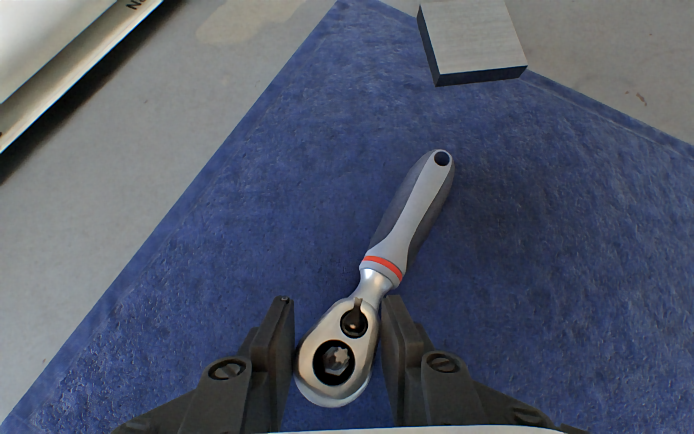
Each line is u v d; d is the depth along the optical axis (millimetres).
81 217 189
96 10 208
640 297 187
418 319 177
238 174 197
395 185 200
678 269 193
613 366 175
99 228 188
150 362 165
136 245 186
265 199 193
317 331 124
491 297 183
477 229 194
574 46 246
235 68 225
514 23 250
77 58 219
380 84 221
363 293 138
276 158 201
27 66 189
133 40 227
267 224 189
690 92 239
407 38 234
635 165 213
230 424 64
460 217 196
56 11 187
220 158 199
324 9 244
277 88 216
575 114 222
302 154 203
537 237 195
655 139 219
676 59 247
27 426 154
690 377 176
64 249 183
